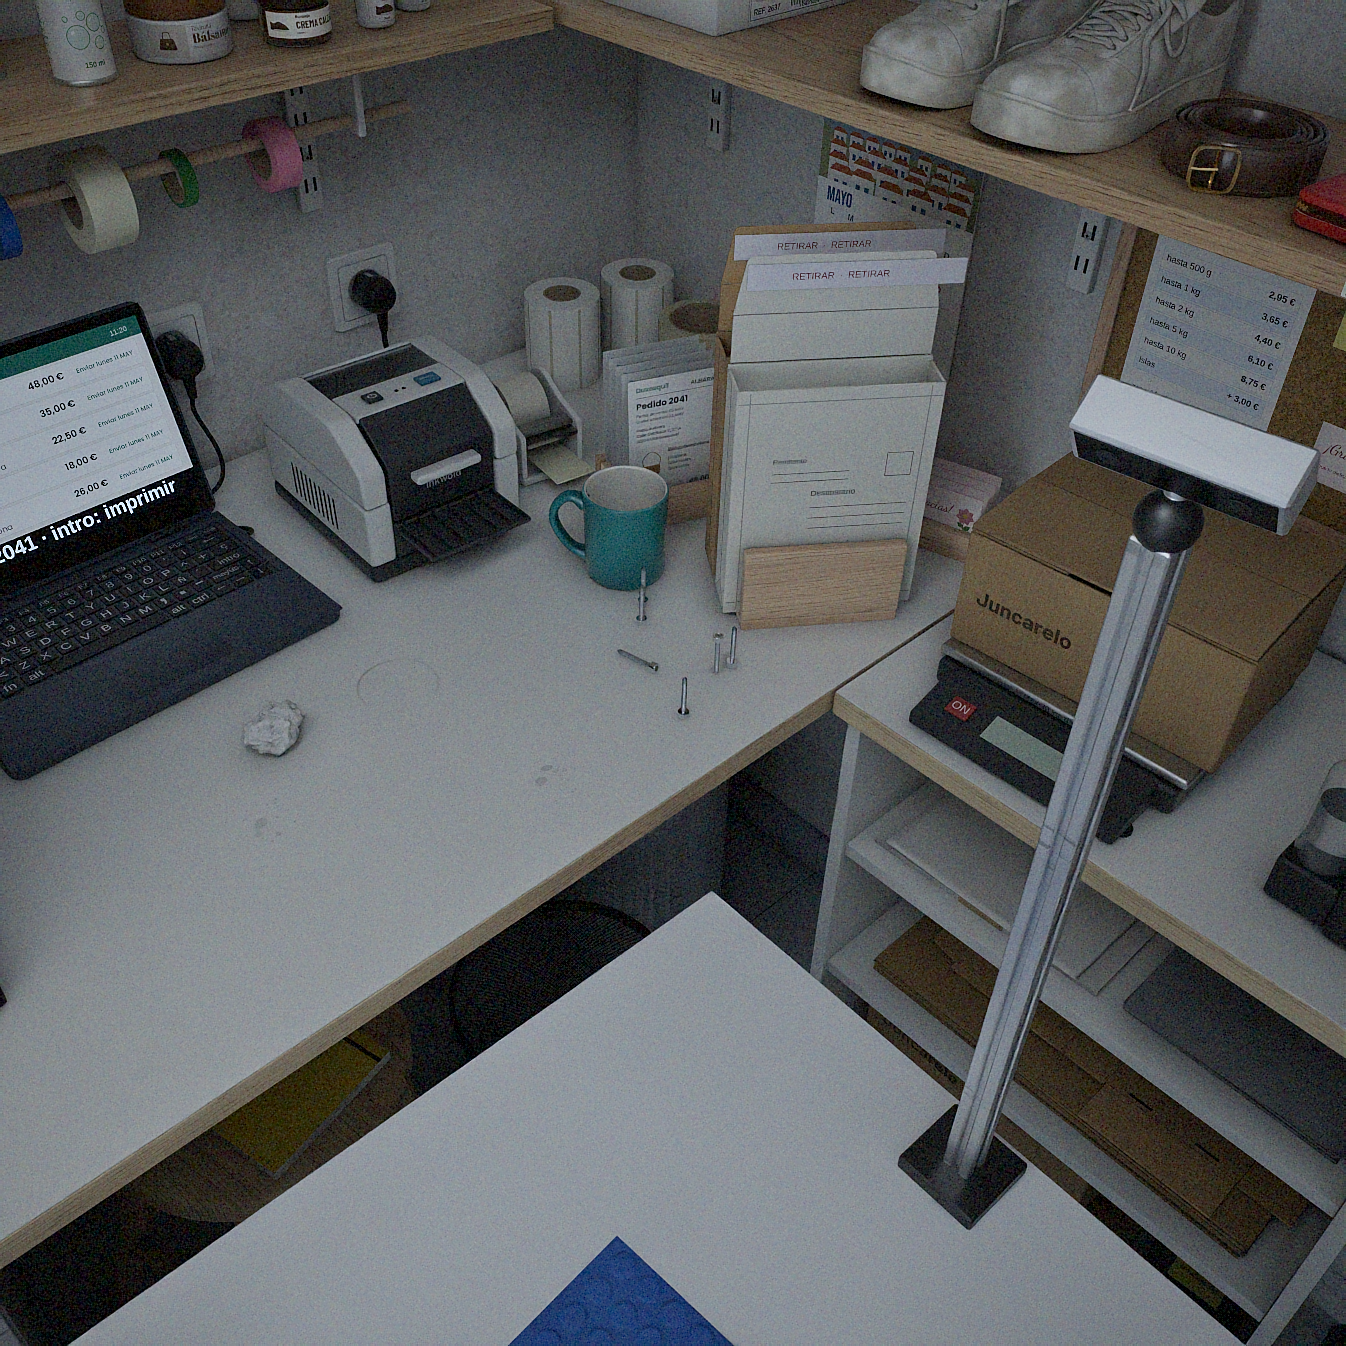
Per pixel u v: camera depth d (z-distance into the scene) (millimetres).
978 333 1394
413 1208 844
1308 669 1226
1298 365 1147
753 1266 821
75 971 937
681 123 1579
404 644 1220
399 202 1454
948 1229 842
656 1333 786
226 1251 820
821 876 2037
